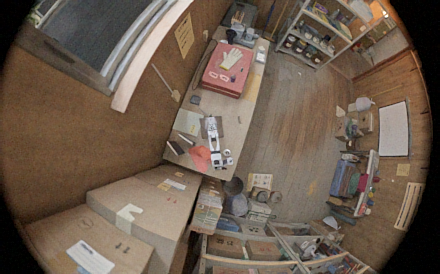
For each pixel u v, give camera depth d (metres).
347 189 1.352
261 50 1.066
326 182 1.709
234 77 0.839
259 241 1.103
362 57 2.073
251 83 1.054
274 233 1.225
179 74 0.802
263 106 1.839
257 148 1.774
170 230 0.292
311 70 1.929
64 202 0.198
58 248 0.074
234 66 0.913
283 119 1.820
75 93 0.207
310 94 1.873
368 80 1.456
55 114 0.164
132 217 0.281
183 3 0.394
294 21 1.204
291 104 1.848
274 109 1.835
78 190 0.260
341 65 1.979
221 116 1.024
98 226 0.213
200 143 1.001
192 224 0.836
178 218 0.368
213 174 0.976
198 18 0.675
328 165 1.742
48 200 0.141
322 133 1.801
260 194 1.501
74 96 0.206
